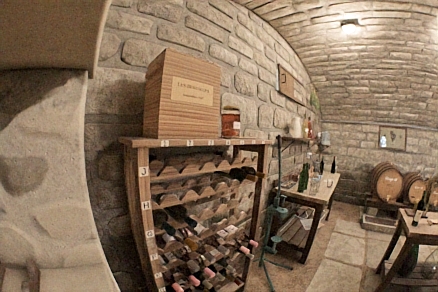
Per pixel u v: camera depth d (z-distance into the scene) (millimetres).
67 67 202
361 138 2632
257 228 1012
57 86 195
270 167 1647
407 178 1477
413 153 1639
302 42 1728
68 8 72
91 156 590
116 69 614
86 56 186
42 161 186
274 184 1668
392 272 490
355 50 1430
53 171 204
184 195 655
